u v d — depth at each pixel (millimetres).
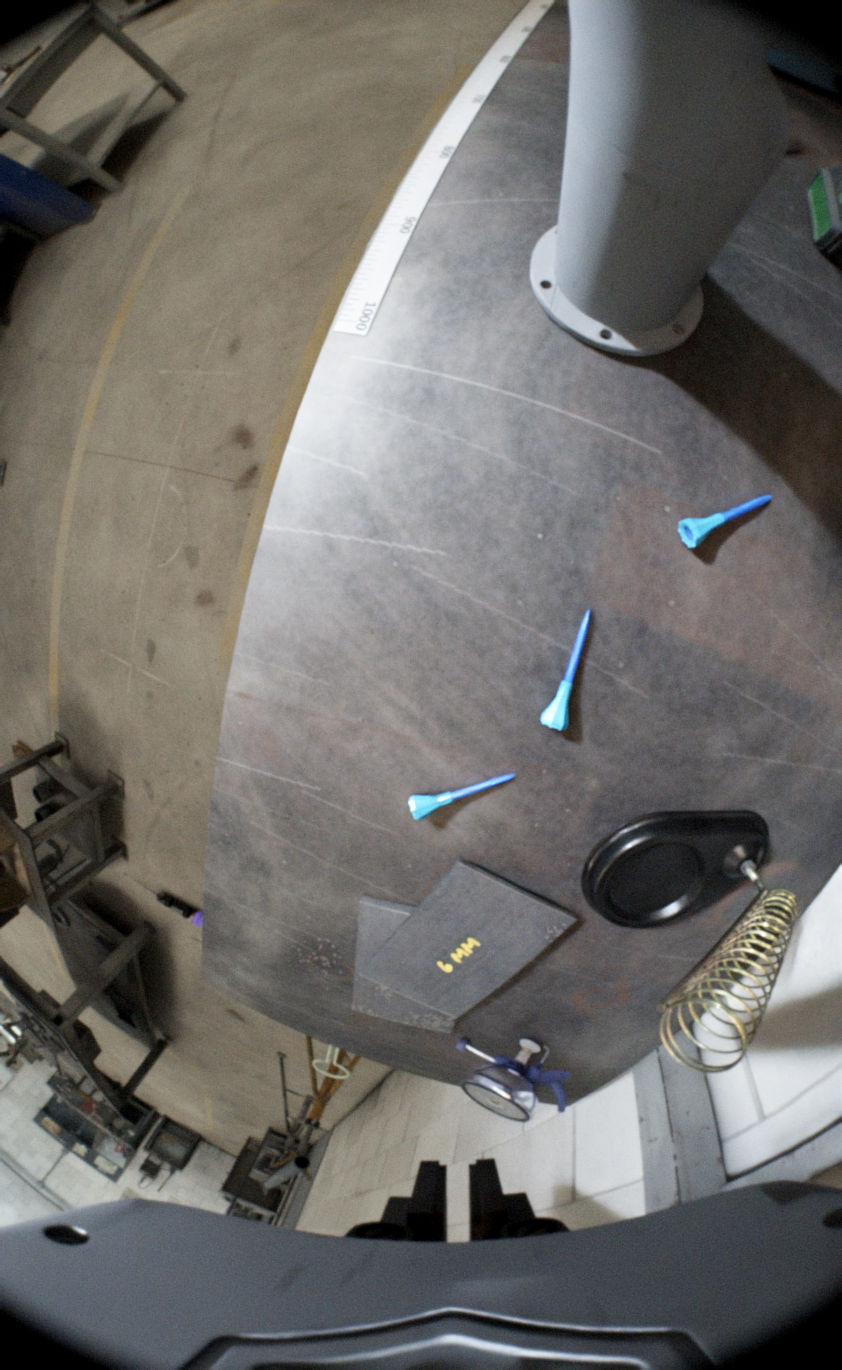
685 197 83
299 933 411
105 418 1227
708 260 125
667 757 286
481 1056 422
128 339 1126
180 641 1381
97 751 1638
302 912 400
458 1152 742
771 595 240
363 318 247
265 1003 475
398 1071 1746
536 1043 397
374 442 273
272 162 830
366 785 342
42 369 1226
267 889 401
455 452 265
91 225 982
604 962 345
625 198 99
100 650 1484
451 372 250
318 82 644
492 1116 741
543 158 176
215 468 1197
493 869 339
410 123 712
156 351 1123
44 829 1227
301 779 354
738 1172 184
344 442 277
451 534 280
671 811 294
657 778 292
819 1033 231
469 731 312
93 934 1835
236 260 984
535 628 284
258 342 1062
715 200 78
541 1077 344
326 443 279
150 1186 2869
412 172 199
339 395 268
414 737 322
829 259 140
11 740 1844
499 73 136
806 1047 234
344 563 300
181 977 2040
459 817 332
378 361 256
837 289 149
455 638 297
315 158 811
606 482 250
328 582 306
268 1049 2096
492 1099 330
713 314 194
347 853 365
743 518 233
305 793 357
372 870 365
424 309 239
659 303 170
